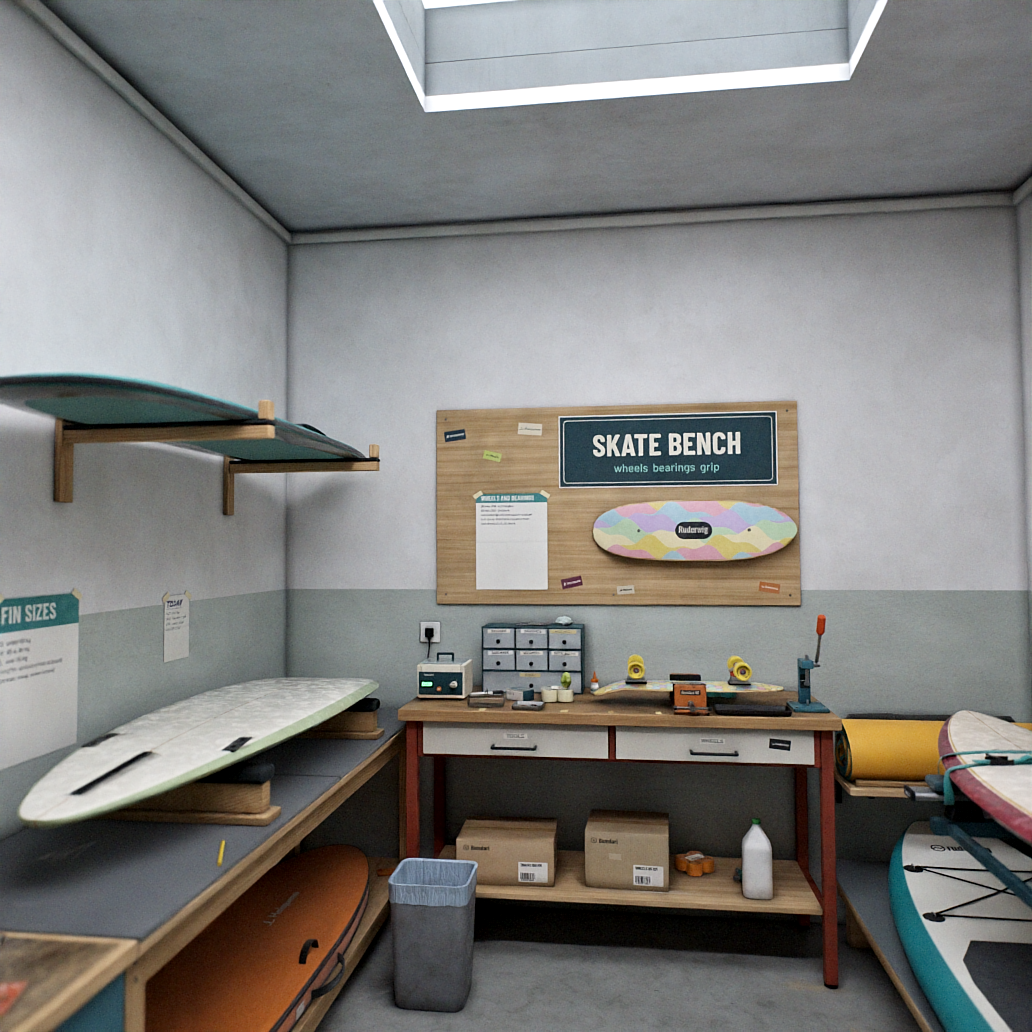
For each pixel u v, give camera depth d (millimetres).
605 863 2958
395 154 2916
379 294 3568
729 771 3293
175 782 1795
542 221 3460
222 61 2353
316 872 3065
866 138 2818
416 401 3526
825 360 3309
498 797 3411
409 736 2965
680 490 3350
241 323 3176
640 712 2859
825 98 2564
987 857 1921
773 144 2857
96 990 1314
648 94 2539
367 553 3528
